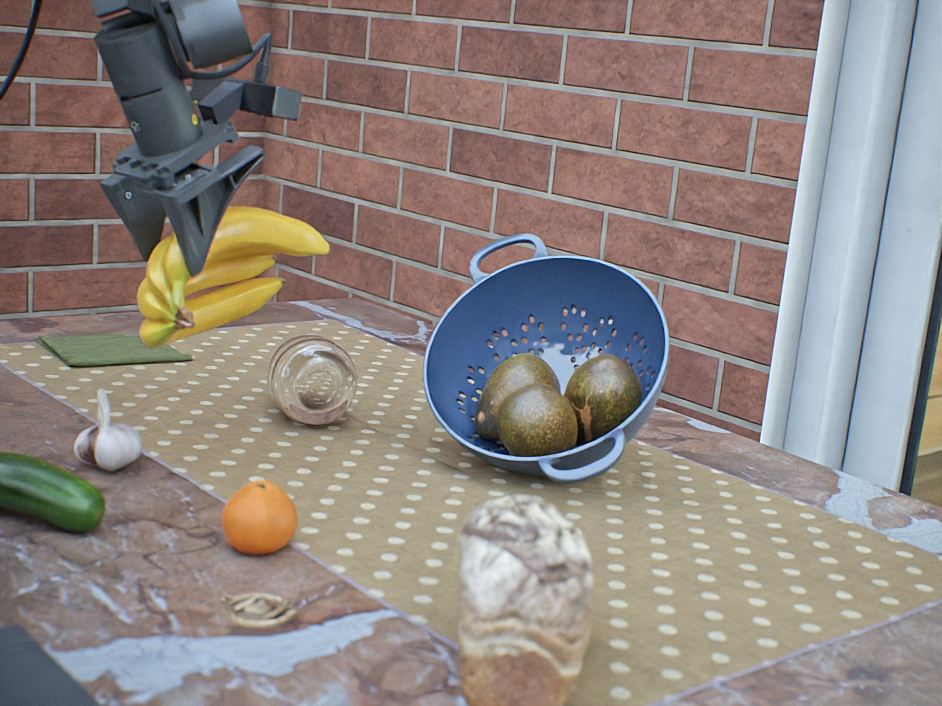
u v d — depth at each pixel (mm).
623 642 945
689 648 947
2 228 2142
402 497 1194
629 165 1787
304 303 1963
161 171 1126
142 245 1212
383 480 1233
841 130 1599
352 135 2233
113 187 1181
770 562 1125
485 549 823
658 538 1155
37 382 1435
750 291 1658
